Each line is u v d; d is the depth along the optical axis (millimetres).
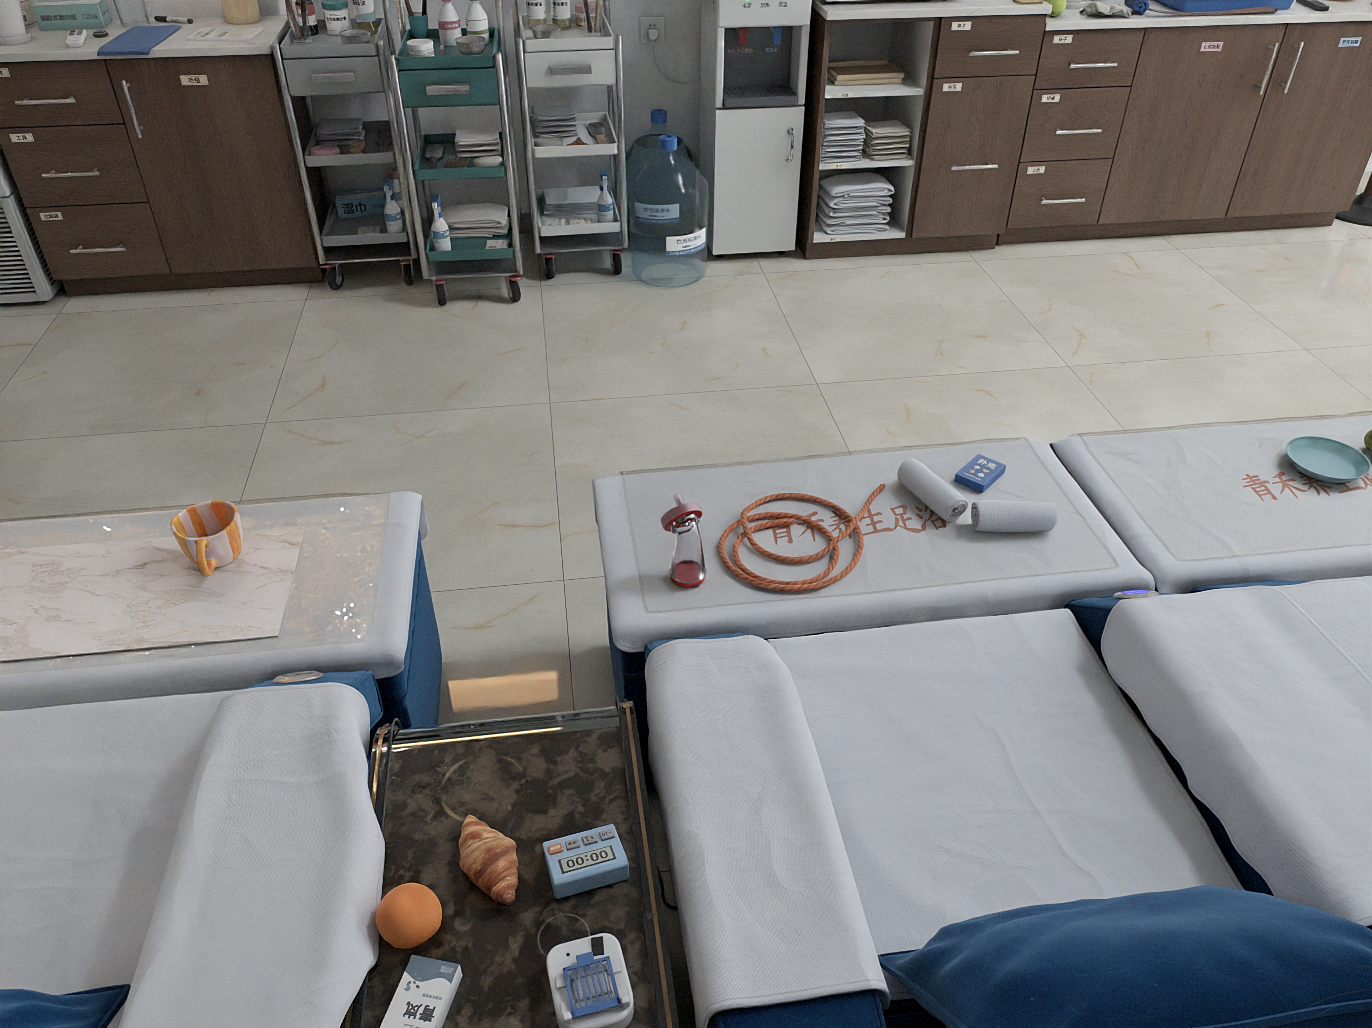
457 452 2858
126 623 1665
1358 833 1209
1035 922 1074
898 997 1178
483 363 3252
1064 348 3349
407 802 1305
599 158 3945
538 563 2485
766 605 1712
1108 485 1987
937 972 1049
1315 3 3652
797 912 1133
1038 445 2093
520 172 3934
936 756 1450
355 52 3207
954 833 1354
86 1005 1108
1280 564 1809
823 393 3118
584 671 2204
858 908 1141
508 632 2297
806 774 1281
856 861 1315
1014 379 3190
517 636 2287
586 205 3770
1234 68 3673
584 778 1336
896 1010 1179
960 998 978
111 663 1602
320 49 3187
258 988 1063
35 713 1503
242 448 2868
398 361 3259
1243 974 930
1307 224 4155
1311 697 1383
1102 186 3870
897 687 1554
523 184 3963
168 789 1400
